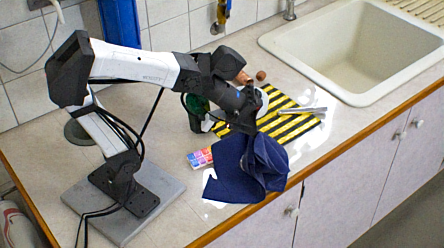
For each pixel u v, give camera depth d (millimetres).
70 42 908
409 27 1806
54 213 1156
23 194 1200
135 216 1130
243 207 1169
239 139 1276
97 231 1118
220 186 1213
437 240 2097
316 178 1379
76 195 1177
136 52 947
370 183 1708
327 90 1498
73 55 877
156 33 1527
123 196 1151
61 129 1375
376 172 1685
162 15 1504
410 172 1954
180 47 1627
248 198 1185
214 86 1026
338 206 1624
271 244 1430
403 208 2225
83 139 1450
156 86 1522
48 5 1240
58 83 876
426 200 2259
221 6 1582
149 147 1321
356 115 1419
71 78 879
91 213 1118
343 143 1333
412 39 1816
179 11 1539
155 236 1108
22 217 1285
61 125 1388
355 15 1962
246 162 1179
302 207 1429
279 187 1209
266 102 1456
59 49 924
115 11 1243
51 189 1211
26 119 1391
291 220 1429
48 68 918
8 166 1270
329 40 1944
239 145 1275
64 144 1330
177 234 1112
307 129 1368
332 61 2040
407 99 1474
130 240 1100
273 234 1399
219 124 1384
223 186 1213
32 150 1313
